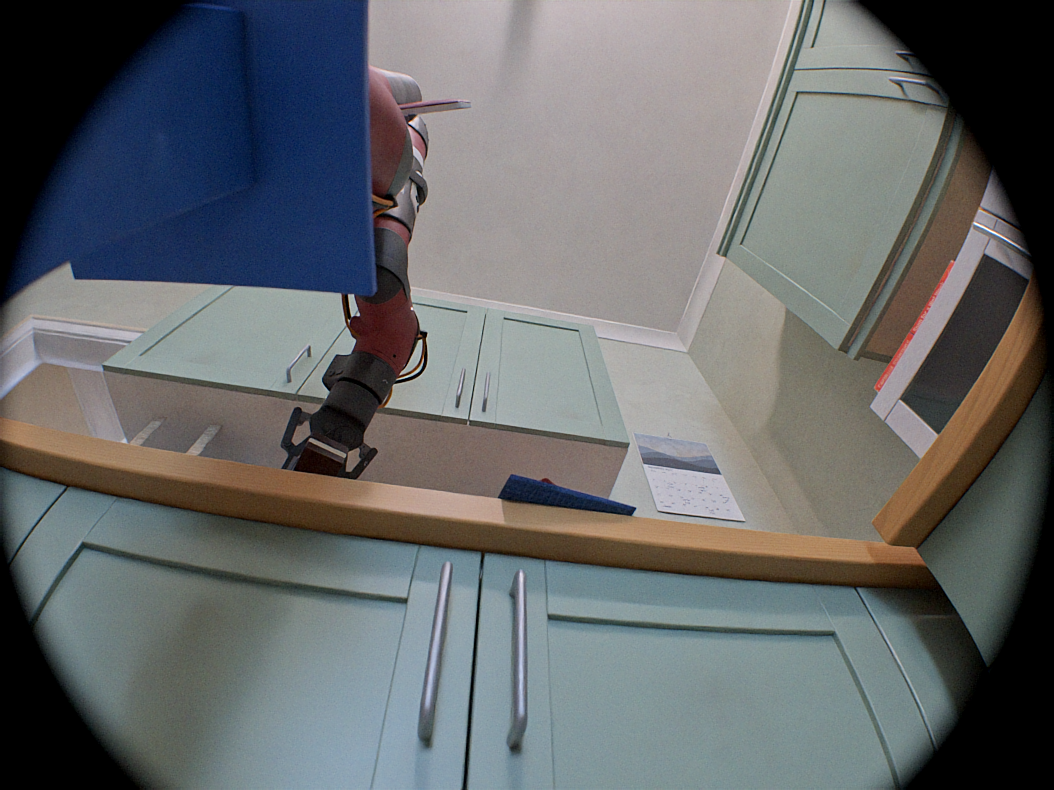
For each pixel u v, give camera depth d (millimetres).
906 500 454
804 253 1133
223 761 277
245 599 379
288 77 239
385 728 314
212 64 203
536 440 1116
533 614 414
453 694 344
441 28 1701
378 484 457
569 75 1807
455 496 463
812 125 1127
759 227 1361
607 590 449
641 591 455
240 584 389
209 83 205
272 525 438
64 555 356
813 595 485
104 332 1627
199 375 1029
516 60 1774
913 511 443
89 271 299
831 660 427
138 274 303
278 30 224
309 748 298
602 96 1852
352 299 1506
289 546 423
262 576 392
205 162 216
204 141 212
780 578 496
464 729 324
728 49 1729
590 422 1178
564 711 355
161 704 294
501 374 1296
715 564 479
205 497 425
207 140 214
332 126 255
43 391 2264
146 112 166
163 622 344
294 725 308
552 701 360
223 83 216
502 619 404
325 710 322
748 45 1715
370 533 450
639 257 2255
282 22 221
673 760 334
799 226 1163
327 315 1400
